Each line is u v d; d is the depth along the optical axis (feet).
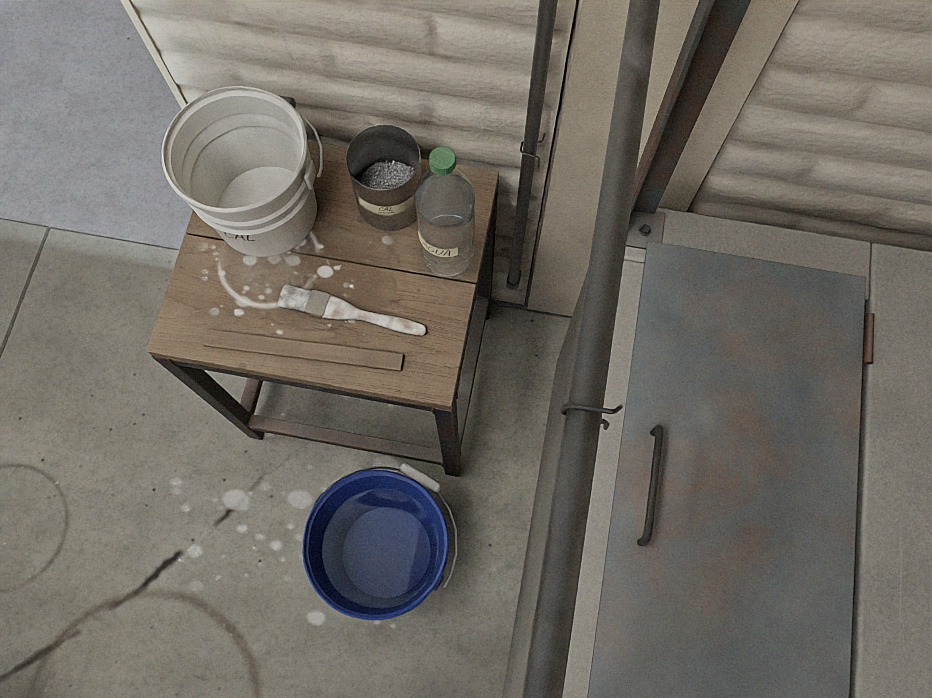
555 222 4.880
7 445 5.965
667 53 3.336
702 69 2.818
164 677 5.466
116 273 6.386
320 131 4.423
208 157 4.058
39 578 5.671
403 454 5.482
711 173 4.126
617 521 3.361
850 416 3.492
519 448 5.934
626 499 3.389
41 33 7.098
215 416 6.023
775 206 4.271
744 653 3.200
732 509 3.373
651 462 3.436
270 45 3.789
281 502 5.824
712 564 3.305
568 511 1.515
